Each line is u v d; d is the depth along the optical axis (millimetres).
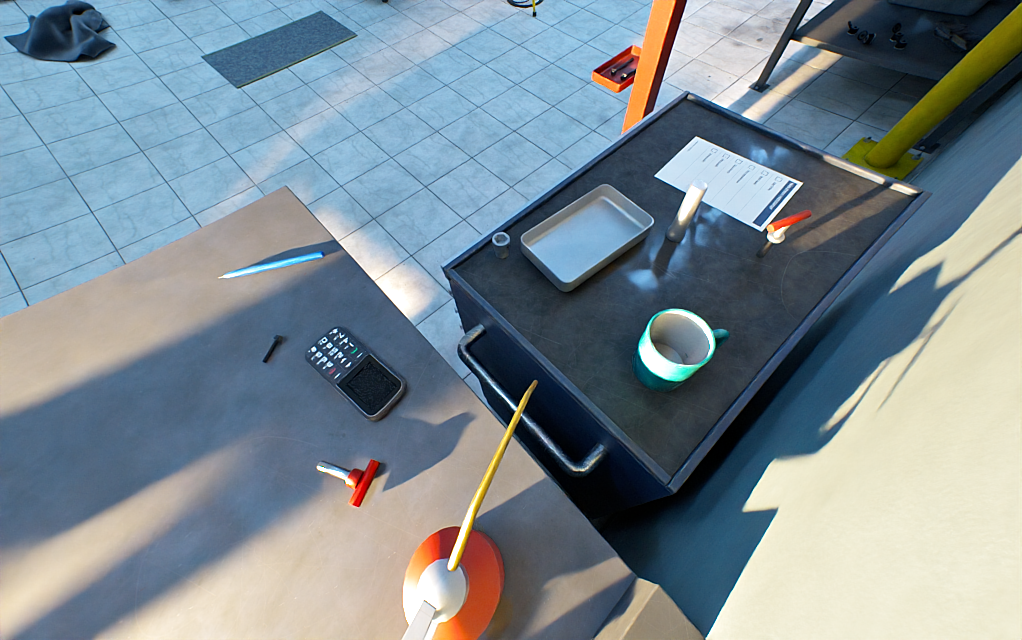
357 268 566
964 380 288
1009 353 279
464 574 282
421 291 1623
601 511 893
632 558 626
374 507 409
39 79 2418
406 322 517
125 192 1970
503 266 655
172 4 2871
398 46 2591
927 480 239
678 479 475
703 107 844
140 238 1821
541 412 745
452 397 464
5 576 403
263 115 2261
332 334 498
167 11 2824
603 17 2671
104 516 420
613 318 598
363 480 408
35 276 1728
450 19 2740
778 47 2045
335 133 2166
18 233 1847
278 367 492
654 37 1210
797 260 638
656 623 300
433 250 1730
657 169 757
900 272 645
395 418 454
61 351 516
